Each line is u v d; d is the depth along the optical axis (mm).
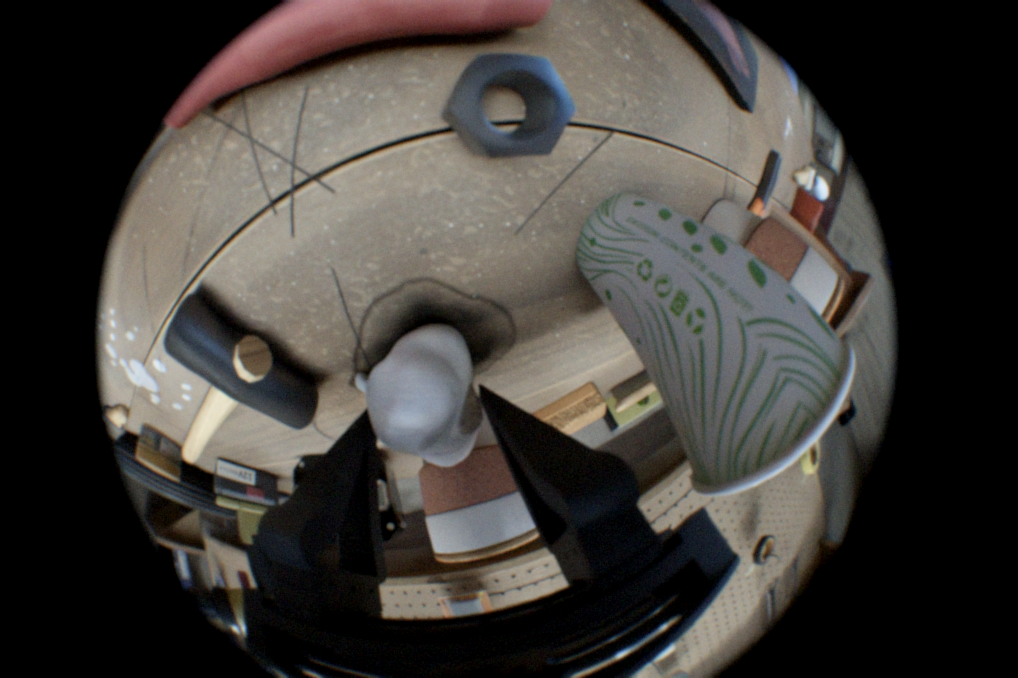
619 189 78
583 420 236
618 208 74
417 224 68
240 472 134
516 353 147
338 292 74
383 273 77
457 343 89
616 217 74
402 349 78
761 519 136
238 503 106
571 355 177
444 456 91
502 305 111
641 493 266
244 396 54
